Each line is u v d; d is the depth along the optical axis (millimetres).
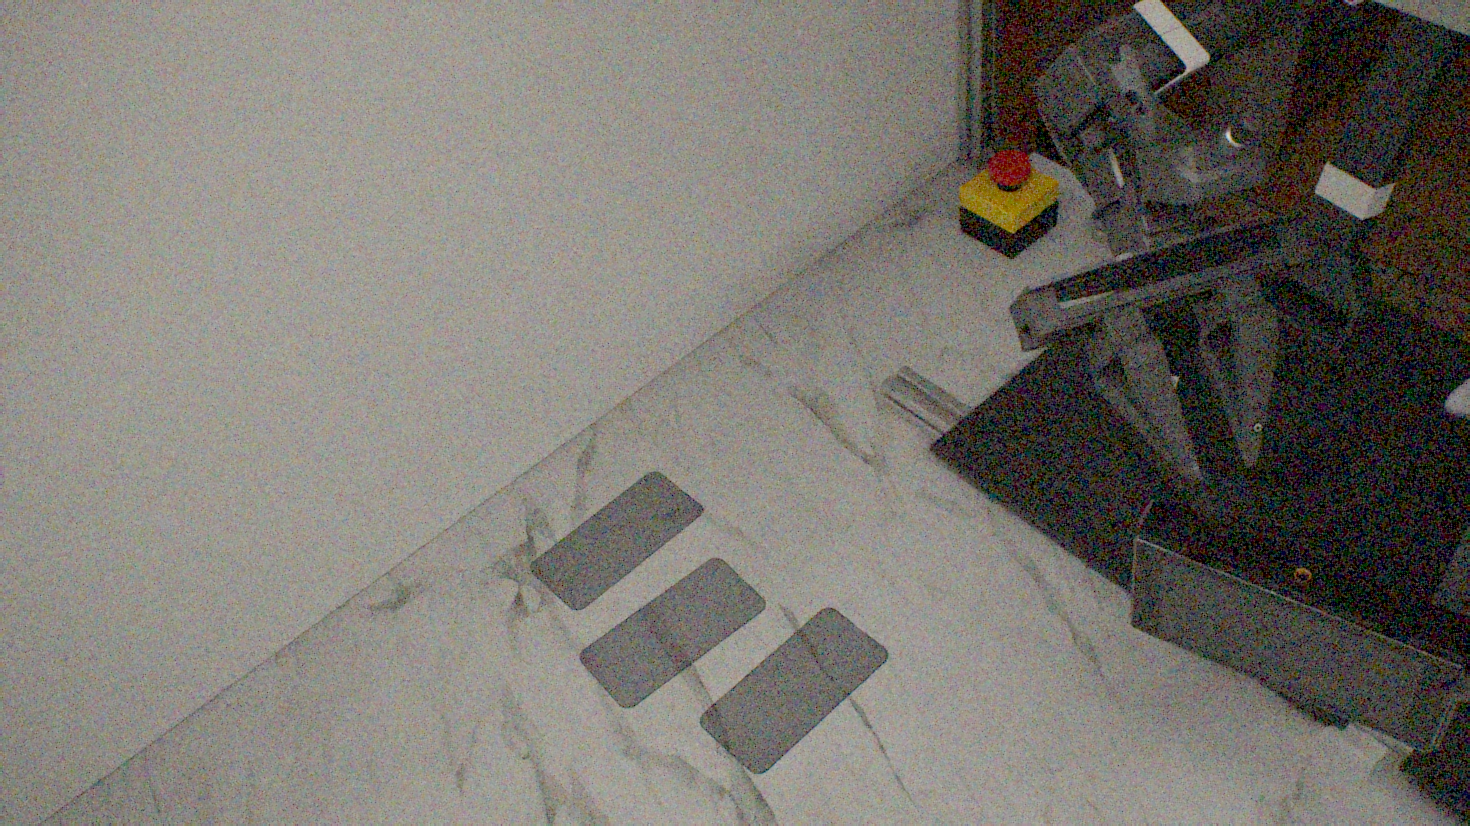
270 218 968
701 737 1076
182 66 873
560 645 1147
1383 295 2543
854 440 1255
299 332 1031
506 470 1257
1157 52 752
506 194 1100
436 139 1029
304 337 1036
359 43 948
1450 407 497
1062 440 1179
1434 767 953
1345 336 1021
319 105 950
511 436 1239
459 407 1179
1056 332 719
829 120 1321
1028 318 721
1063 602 1117
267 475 1076
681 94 1174
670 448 1274
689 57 1160
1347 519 1091
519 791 1064
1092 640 1091
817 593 1151
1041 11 2109
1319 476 1112
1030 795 1013
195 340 975
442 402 1163
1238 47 792
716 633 1136
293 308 1017
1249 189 2763
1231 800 993
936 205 1451
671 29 1131
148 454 995
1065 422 1191
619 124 1144
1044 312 715
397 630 1176
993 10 1360
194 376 989
